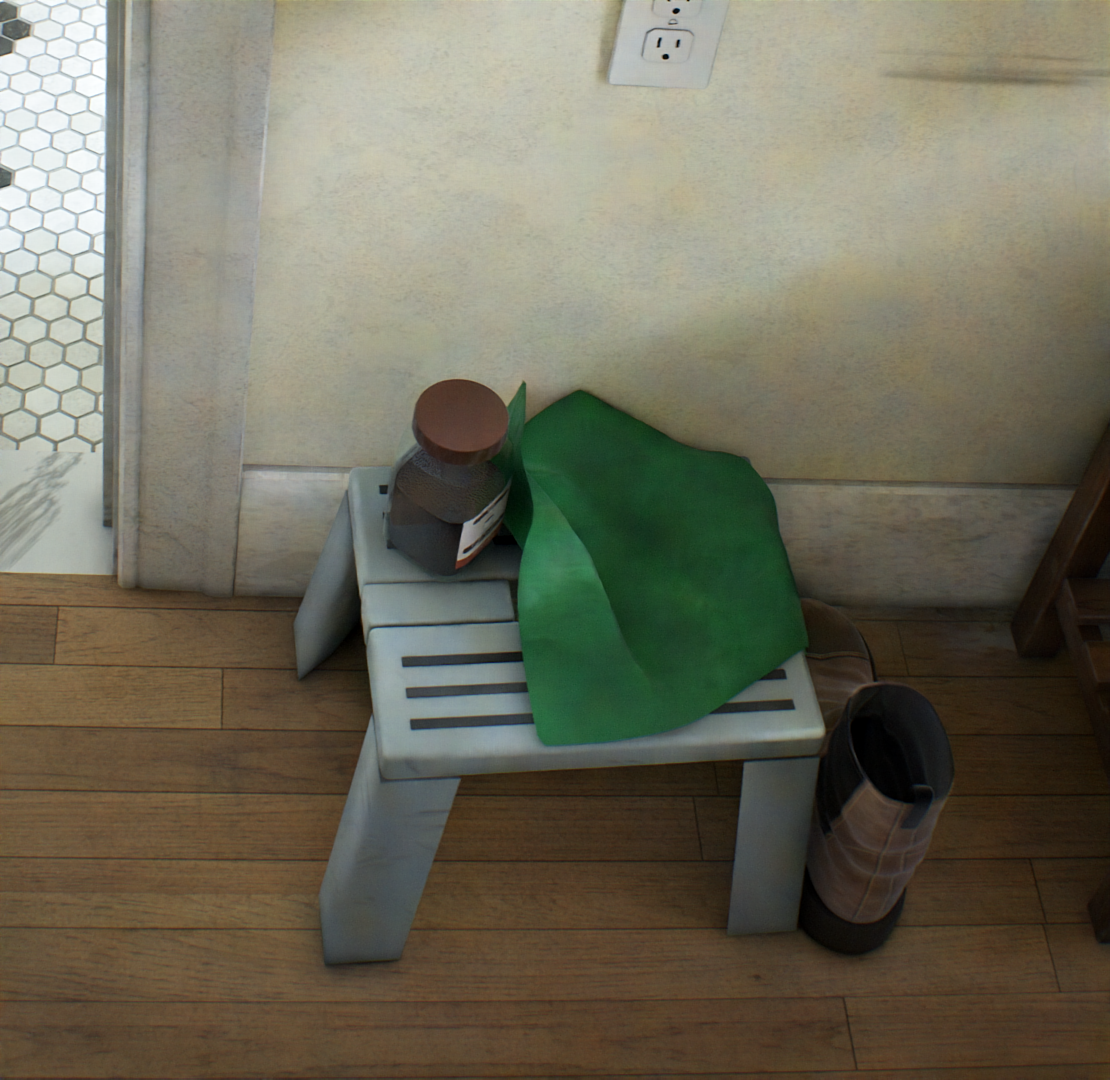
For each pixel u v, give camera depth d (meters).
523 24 1.440
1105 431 1.712
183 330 1.598
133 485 1.717
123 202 1.513
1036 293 1.654
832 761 1.591
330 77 1.460
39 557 1.819
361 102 1.477
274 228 1.553
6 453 1.893
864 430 1.753
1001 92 1.510
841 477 1.792
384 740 1.460
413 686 1.492
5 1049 1.511
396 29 1.436
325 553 1.699
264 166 1.511
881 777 1.680
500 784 1.718
